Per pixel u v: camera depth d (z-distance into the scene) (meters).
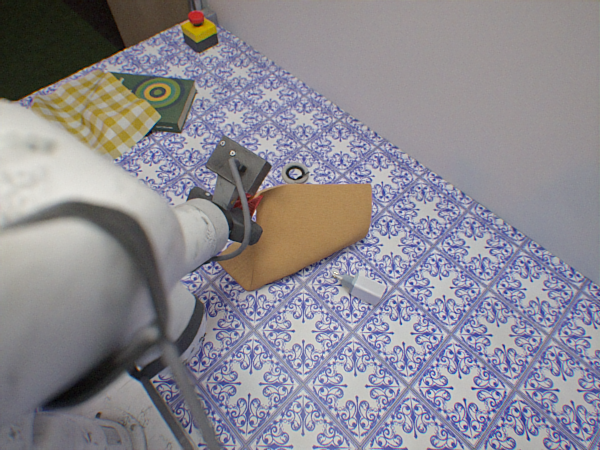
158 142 0.846
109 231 0.129
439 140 0.746
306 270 0.687
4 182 0.146
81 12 2.531
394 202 0.768
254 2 0.909
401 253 0.708
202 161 0.818
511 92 0.584
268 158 0.825
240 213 0.513
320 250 0.650
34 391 0.121
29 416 0.318
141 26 1.849
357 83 0.818
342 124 0.882
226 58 1.005
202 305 0.366
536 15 0.499
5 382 0.104
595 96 0.505
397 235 0.728
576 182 0.594
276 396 0.577
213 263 0.692
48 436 0.356
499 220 0.749
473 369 0.601
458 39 0.595
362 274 0.684
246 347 0.615
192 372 0.594
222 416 0.562
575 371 0.601
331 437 0.549
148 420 0.546
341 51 0.796
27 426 0.313
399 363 0.604
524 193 0.676
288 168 0.808
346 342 0.621
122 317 0.149
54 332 0.114
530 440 0.551
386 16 0.666
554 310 0.653
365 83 0.800
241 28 1.014
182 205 0.434
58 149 0.163
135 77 0.912
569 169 0.590
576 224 0.637
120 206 0.147
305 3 0.789
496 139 0.652
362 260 0.699
